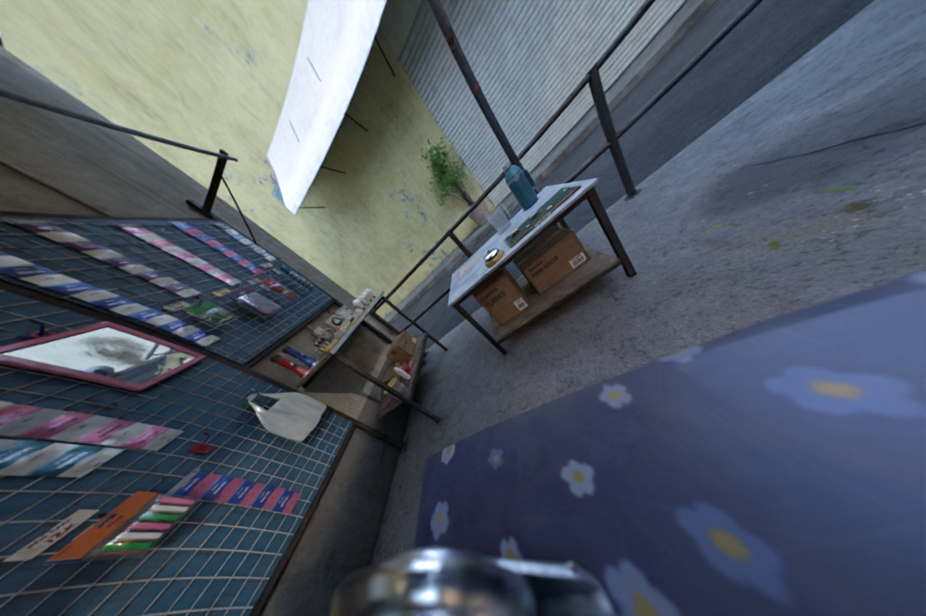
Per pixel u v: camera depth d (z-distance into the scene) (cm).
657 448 10.8
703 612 8.3
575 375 98.5
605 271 112.0
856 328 10.1
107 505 80.2
